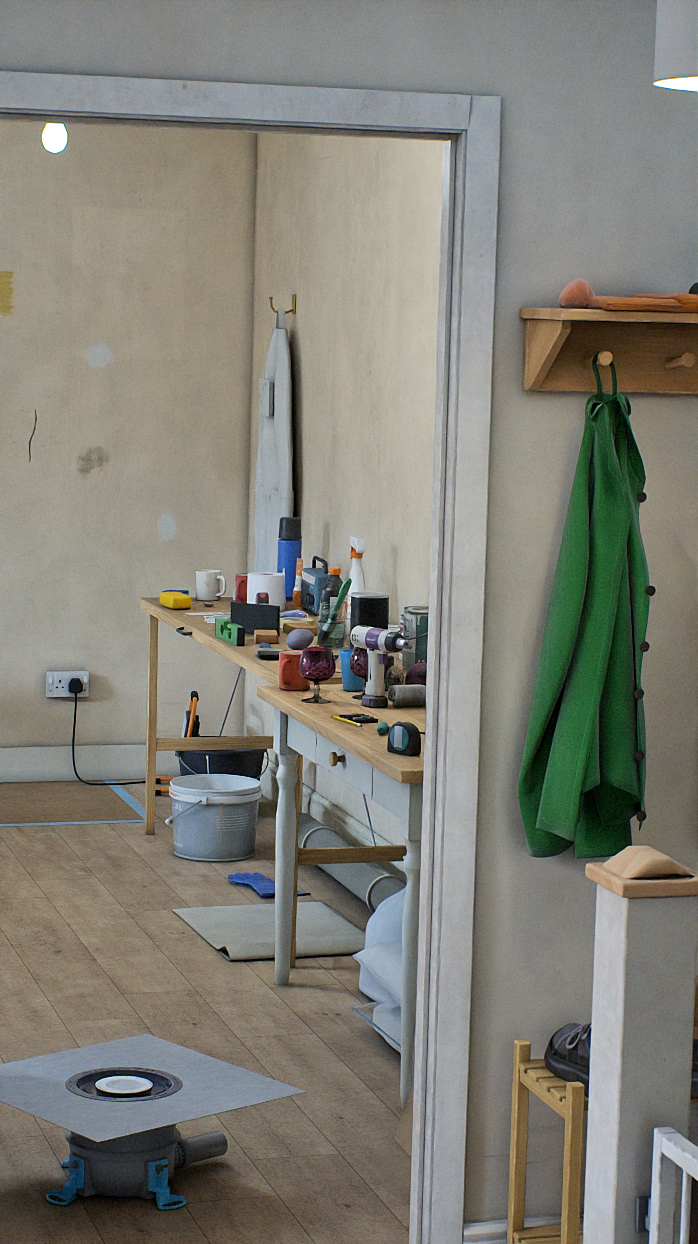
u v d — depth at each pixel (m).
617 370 4.419
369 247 7.908
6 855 8.025
